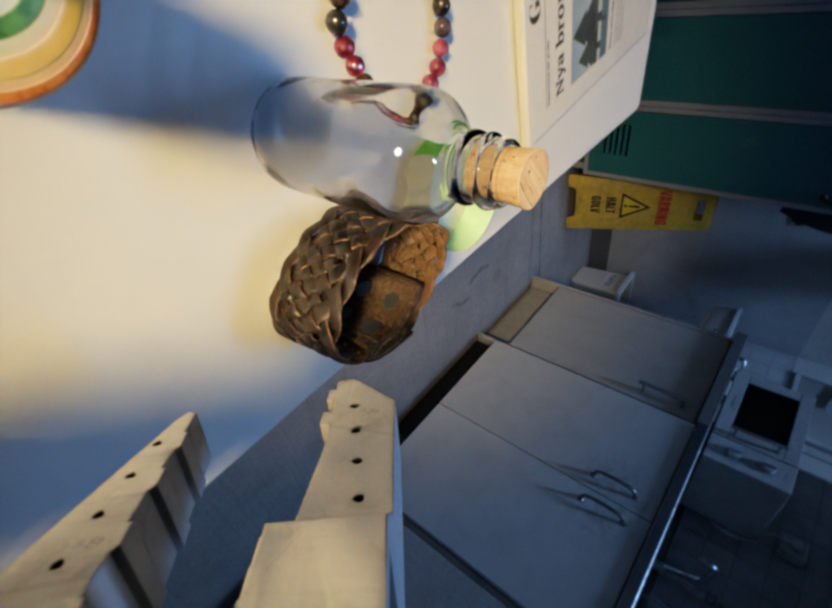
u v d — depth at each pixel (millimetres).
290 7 153
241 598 53
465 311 1839
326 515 74
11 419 131
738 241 2206
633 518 1294
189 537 1135
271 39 152
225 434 193
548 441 1517
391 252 227
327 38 167
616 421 1537
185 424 105
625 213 2171
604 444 1480
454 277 1685
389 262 224
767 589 1613
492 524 1338
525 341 1912
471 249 297
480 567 1255
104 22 117
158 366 160
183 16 130
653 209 2103
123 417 157
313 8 159
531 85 272
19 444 135
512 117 281
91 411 148
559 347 1859
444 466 1503
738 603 1594
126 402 156
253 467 1223
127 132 129
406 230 218
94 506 82
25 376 130
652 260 2554
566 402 1624
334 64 173
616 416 1552
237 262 170
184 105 138
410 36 197
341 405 106
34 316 127
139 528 81
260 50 150
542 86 283
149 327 153
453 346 1861
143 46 126
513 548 1280
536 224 2076
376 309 205
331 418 101
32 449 138
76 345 138
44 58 69
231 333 179
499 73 255
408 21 194
